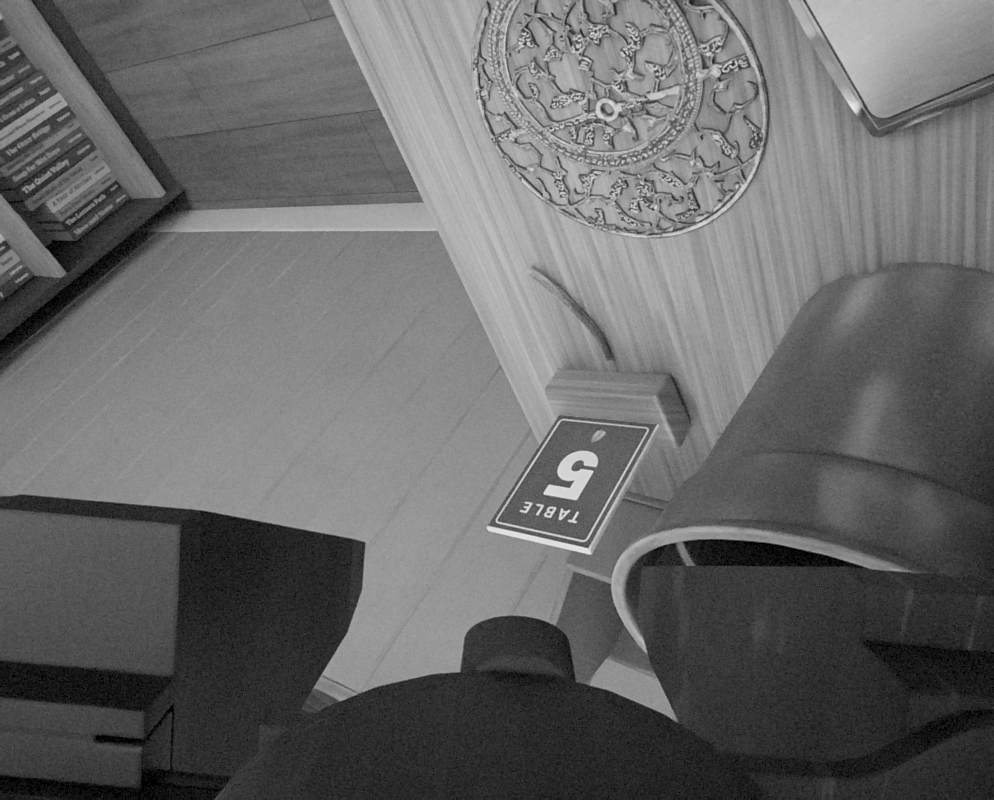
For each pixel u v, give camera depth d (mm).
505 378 1119
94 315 1878
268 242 1801
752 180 337
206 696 99
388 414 1161
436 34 369
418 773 51
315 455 1155
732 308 394
